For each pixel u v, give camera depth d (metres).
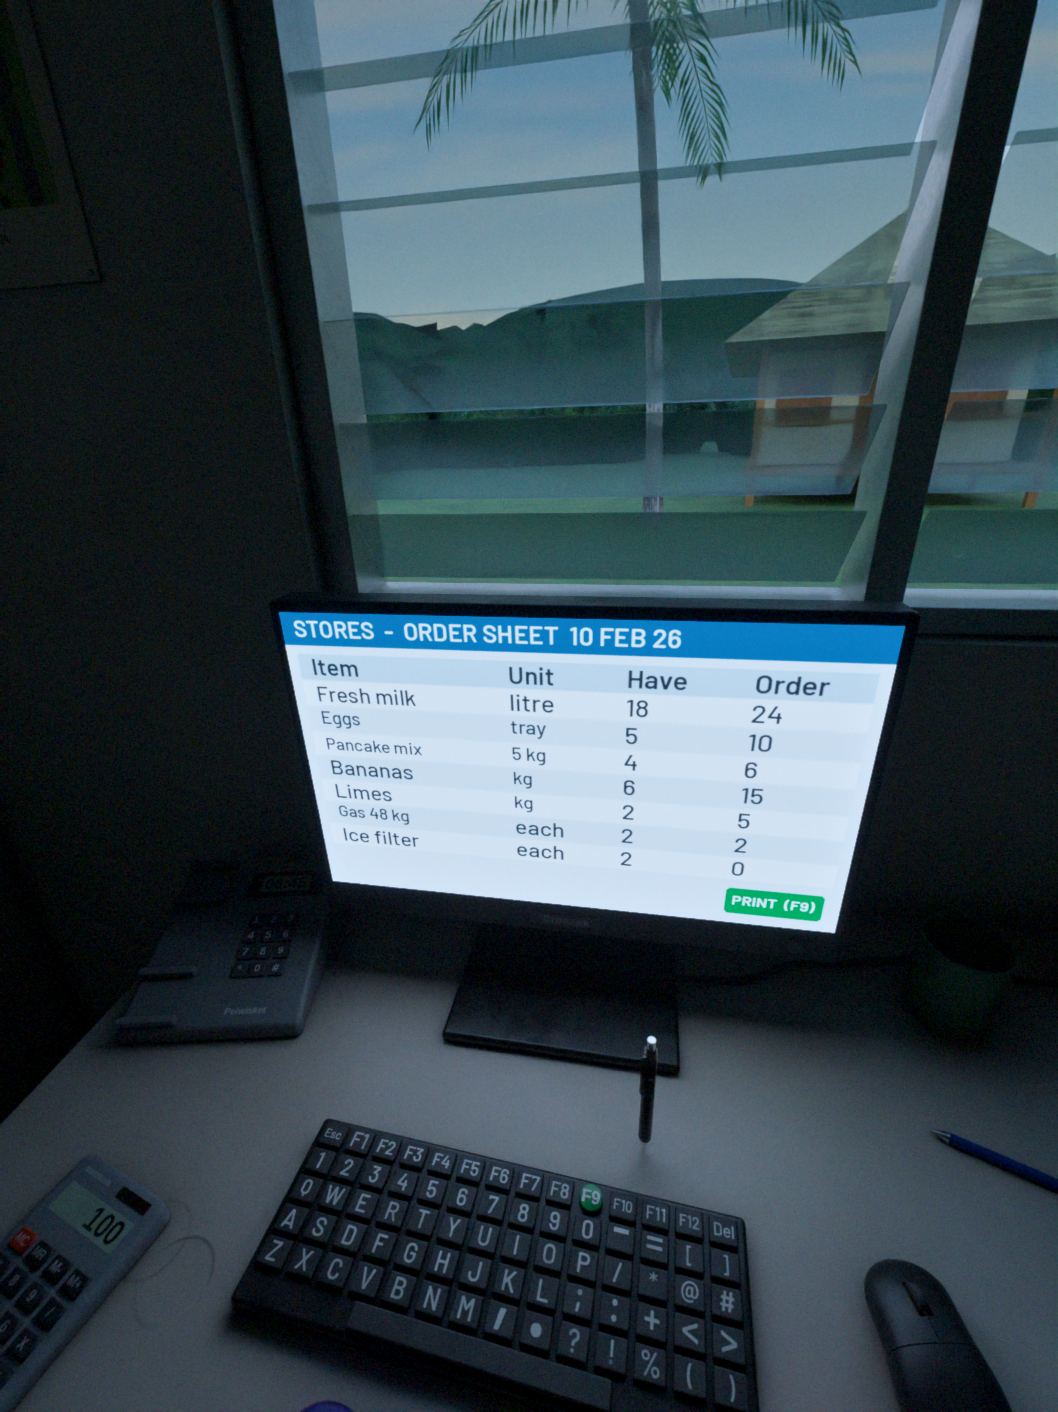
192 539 0.728
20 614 0.818
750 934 0.590
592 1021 0.620
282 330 0.640
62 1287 0.427
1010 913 0.738
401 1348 0.398
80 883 1.023
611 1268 0.430
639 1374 0.381
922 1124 0.531
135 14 0.533
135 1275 0.448
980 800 0.687
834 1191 0.486
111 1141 0.535
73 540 0.757
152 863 0.971
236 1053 0.611
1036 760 0.657
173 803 0.910
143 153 0.574
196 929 0.702
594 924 0.619
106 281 0.627
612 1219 0.460
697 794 0.536
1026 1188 0.484
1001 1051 0.591
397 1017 0.644
